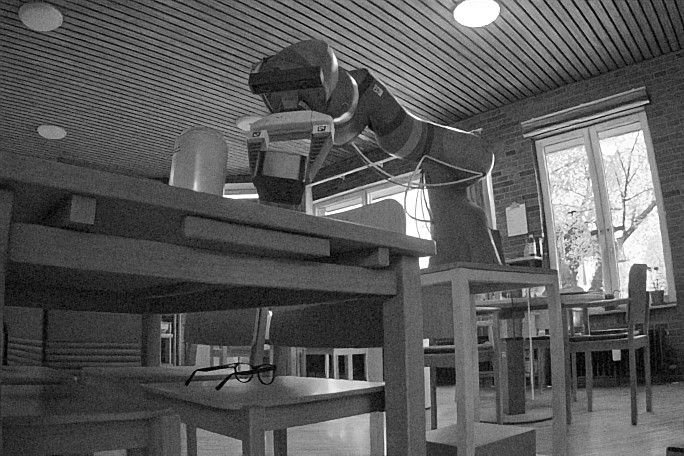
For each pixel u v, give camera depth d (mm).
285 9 3409
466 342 1149
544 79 4404
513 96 4778
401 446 823
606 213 4152
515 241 4701
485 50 3955
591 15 3356
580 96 4367
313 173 754
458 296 1175
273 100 880
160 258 573
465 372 1129
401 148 1393
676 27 3362
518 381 2853
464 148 1412
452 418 2940
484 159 1429
